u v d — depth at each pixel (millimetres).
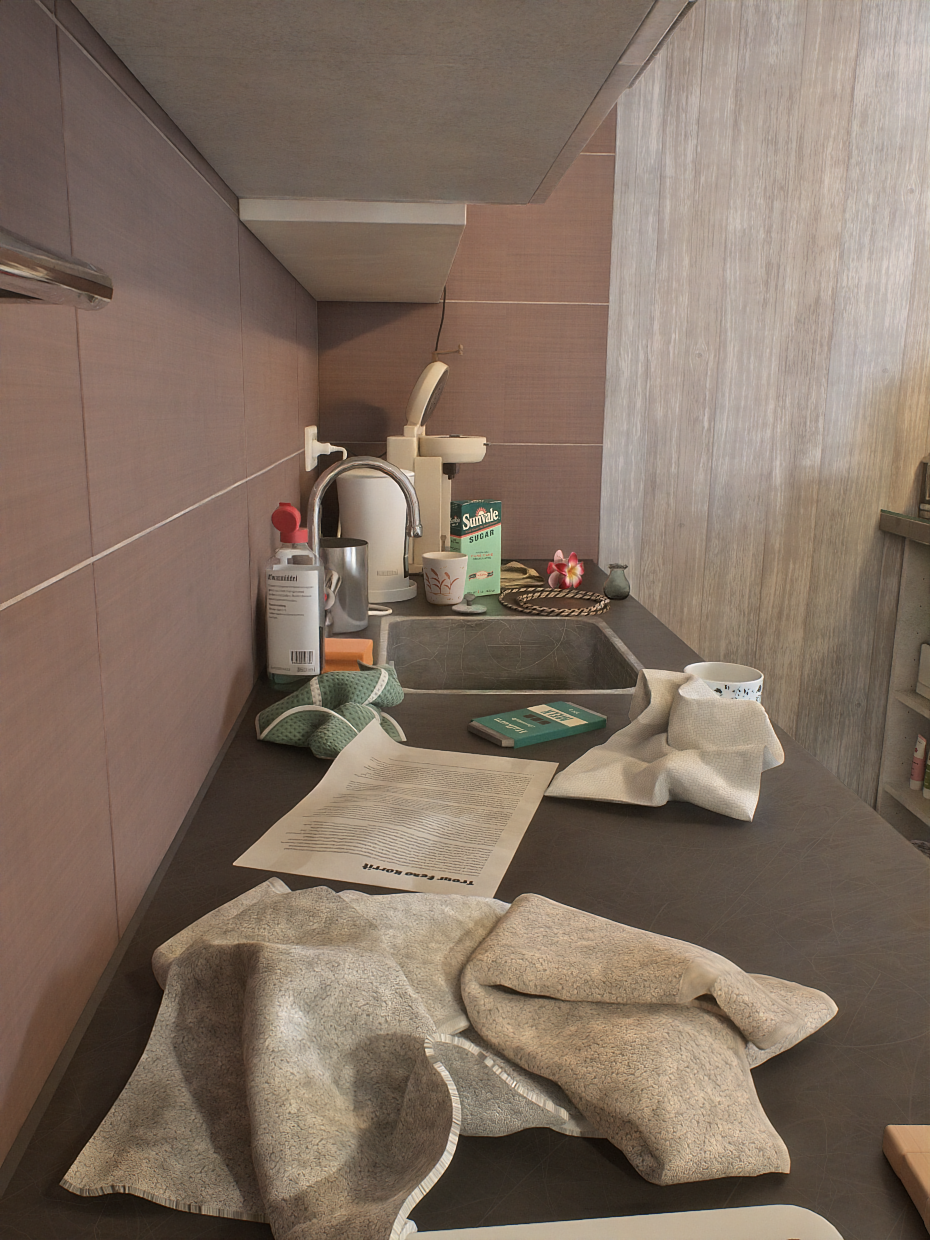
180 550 844
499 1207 456
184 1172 467
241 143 879
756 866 792
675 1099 478
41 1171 473
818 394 2210
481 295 2126
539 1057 514
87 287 366
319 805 893
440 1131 446
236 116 794
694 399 2198
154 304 756
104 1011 596
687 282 2143
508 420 2186
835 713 2377
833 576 2303
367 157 925
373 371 2148
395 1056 511
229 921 620
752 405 2207
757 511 2260
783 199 2116
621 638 1540
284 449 1563
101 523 625
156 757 763
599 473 2222
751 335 2174
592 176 2086
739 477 2241
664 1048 504
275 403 1455
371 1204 426
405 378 2155
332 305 2114
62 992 555
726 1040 530
